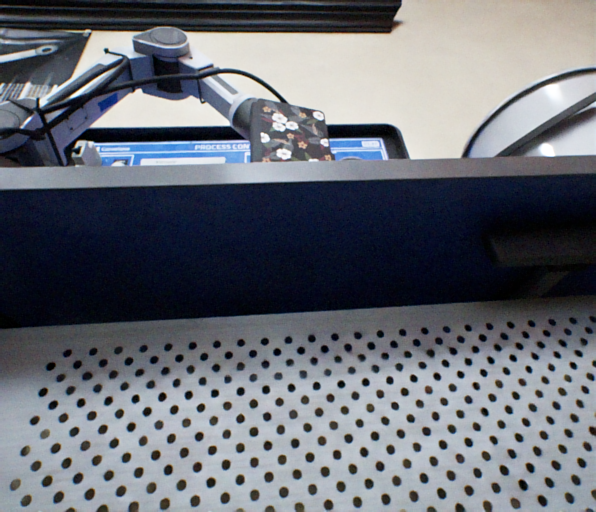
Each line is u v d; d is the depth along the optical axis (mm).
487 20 1914
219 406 336
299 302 484
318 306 498
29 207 307
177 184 302
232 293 451
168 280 415
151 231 345
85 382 341
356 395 846
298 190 319
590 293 543
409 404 345
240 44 1668
